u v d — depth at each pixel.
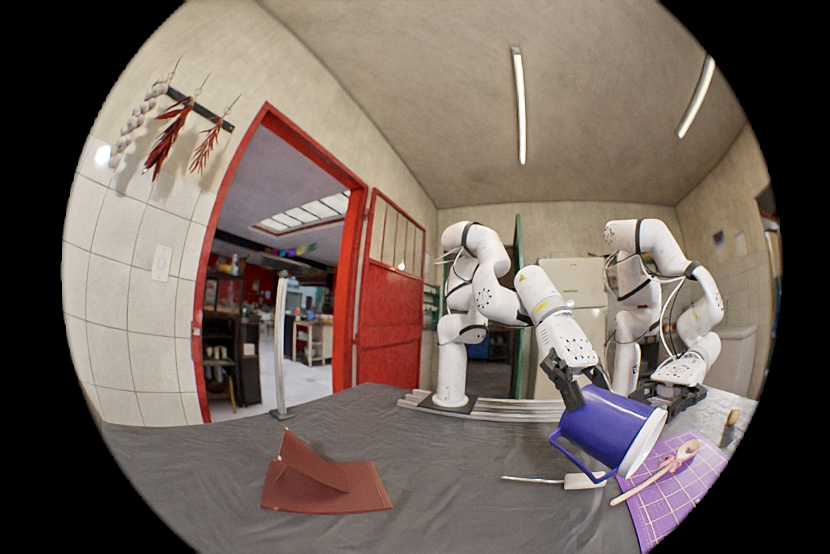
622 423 0.139
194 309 0.476
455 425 0.541
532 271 0.414
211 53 0.259
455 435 0.481
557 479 0.235
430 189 2.639
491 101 1.265
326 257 6.416
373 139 1.580
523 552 0.087
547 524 0.129
